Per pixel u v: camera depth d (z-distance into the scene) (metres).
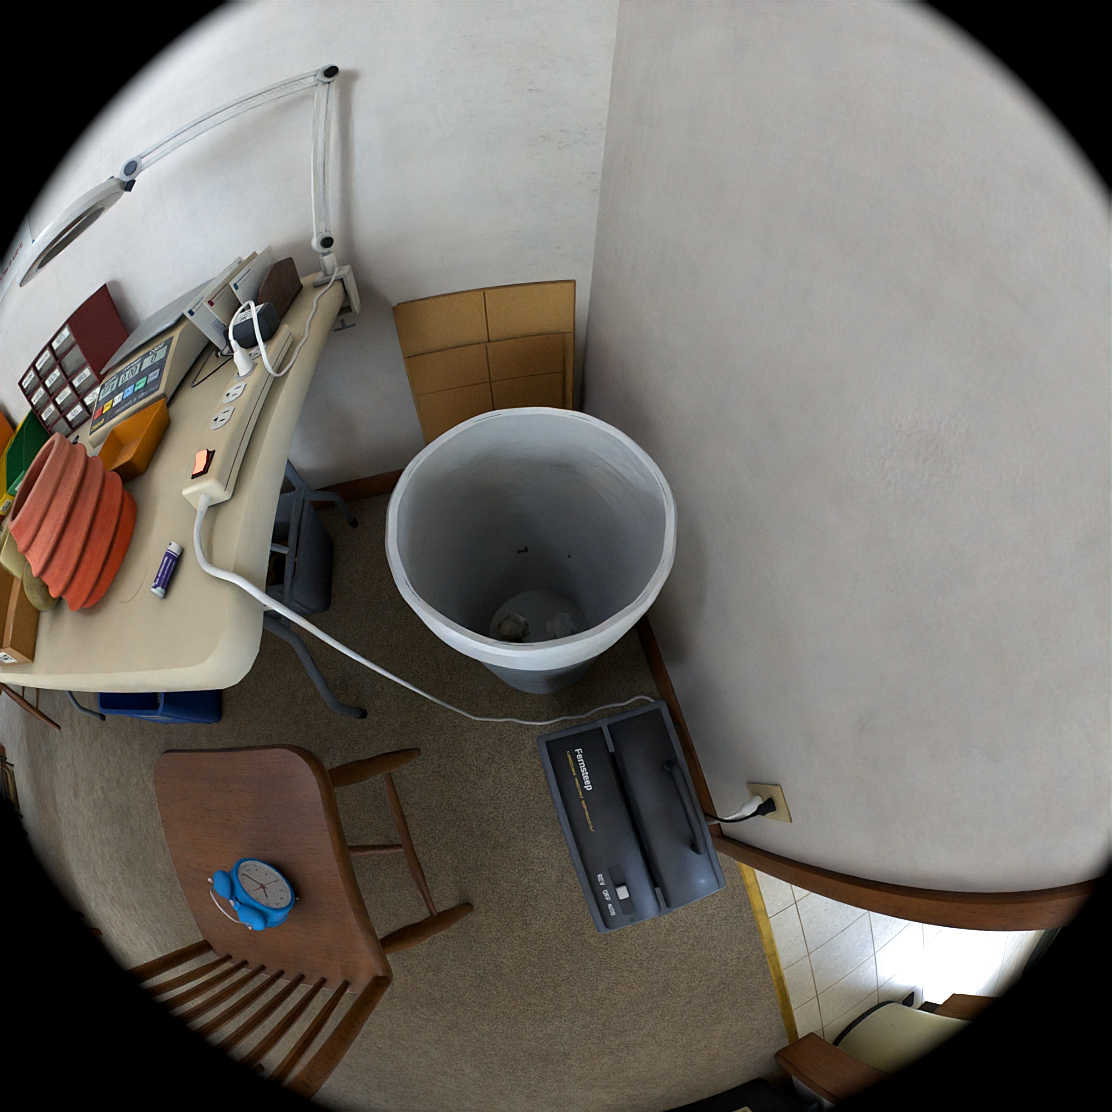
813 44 0.087
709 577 0.586
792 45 0.104
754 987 0.415
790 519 0.382
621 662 0.934
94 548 0.163
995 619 0.156
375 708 0.818
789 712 0.419
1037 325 0.085
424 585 0.499
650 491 0.520
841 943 0.449
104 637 0.161
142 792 0.471
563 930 0.558
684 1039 0.318
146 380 0.295
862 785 0.283
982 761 0.146
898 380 0.213
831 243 0.221
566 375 0.927
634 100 0.356
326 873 0.292
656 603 0.836
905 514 0.236
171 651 0.176
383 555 1.044
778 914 0.552
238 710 0.738
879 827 0.245
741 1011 0.363
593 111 0.433
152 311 0.390
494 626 0.942
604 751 0.489
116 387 0.279
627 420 0.783
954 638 0.193
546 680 0.625
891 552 0.255
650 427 0.684
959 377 0.160
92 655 0.146
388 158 0.420
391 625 0.939
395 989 0.385
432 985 0.418
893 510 0.247
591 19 0.242
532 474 0.658
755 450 0.417
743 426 0.428
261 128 0.242
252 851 0.276
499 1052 0.285
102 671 0.144
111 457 0.260
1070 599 0.092
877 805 0.256
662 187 0.409
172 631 0.185
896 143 0.108
